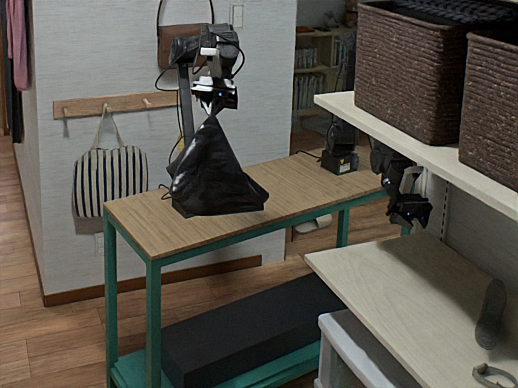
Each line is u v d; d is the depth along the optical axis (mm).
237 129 2745
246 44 2670
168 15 2534
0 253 3036
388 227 3269
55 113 2458
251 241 2894
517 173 1059
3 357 2355
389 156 1740
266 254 2936
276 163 2311
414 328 1397
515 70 1046
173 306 2645
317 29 4895
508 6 1458
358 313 1455
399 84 1329
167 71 2585
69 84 2469
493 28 1237
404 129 1329
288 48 2737
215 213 1458
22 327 2518
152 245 1773
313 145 4335
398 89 1334
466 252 1676
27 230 3243
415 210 1691
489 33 1159
